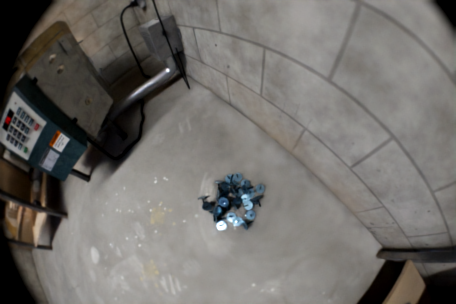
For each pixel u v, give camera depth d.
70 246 0.448
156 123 0.748
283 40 0.282
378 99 0.209
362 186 0.403
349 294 0.392
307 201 0.572
